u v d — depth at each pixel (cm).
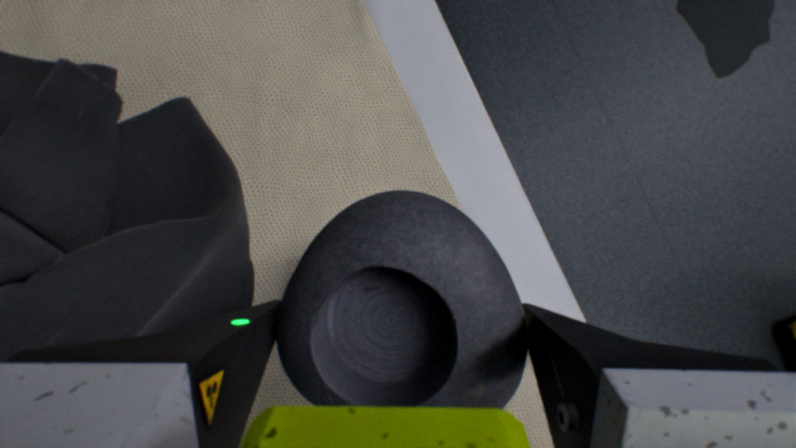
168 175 21.7
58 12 21.8
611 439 8.3
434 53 25.2
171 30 22.6
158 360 9.2
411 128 24.4
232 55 23.1
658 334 123.2
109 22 22.2
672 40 133.4
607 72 128.5
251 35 23.3
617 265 123.1
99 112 20.7
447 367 13.2
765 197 133.8
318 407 5.8
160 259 18.7
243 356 11.5
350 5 24.5
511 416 6.0
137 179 21.4
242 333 11.4
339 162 23.5
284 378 22.0
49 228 18.7
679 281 126.0
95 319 18.1
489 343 12.6
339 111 23.8
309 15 24.0
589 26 128.9
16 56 21.1
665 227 126.9
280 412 5.7
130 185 21.4
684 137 130.9
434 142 24.6
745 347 127.6
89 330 18.1
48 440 6.8
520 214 25.1
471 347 12.4
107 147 20.7
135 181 21.4
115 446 6.7
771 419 7.7
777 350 129.3
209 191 21.2
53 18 21.7
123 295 18.3
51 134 20.0
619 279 122.8
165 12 22.7
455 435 5.4
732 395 8.0
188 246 19.0
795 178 136.3
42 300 17.2
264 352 13.2
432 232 12.5
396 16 25.0
